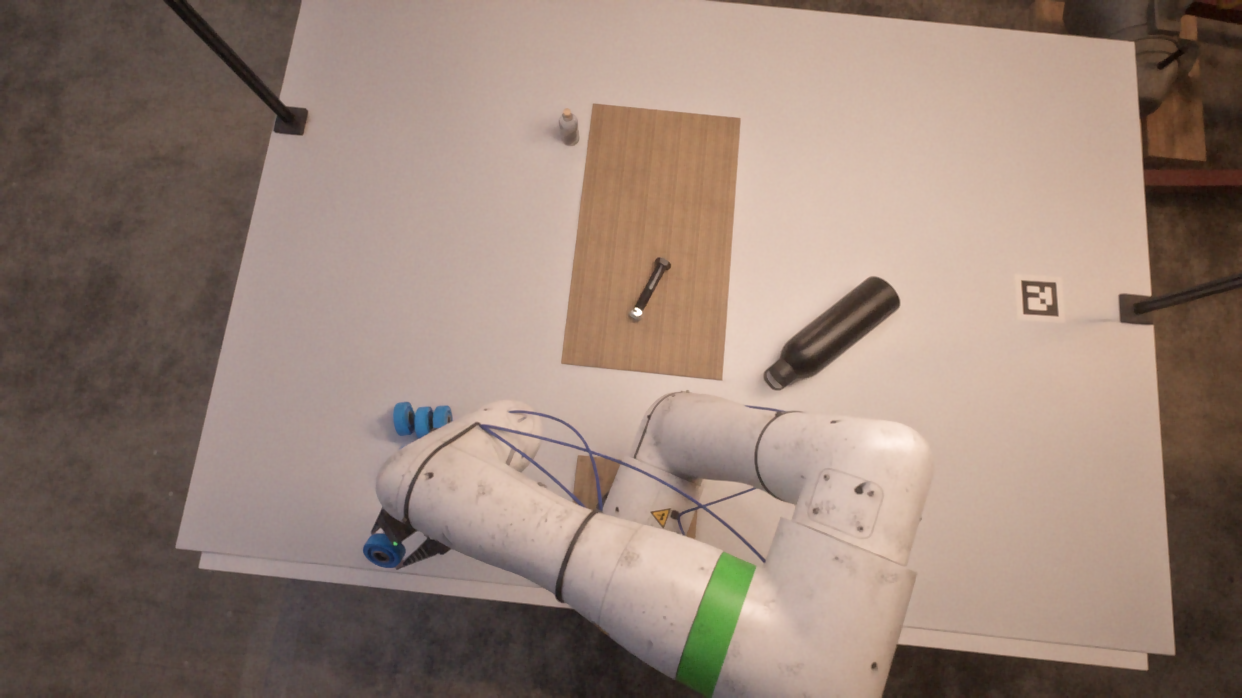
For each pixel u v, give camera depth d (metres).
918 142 1.249
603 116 1.250
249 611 1.904
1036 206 1.225
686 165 1.231
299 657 1.881
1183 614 1.929
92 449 1.994
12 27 2.287
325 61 1.272
